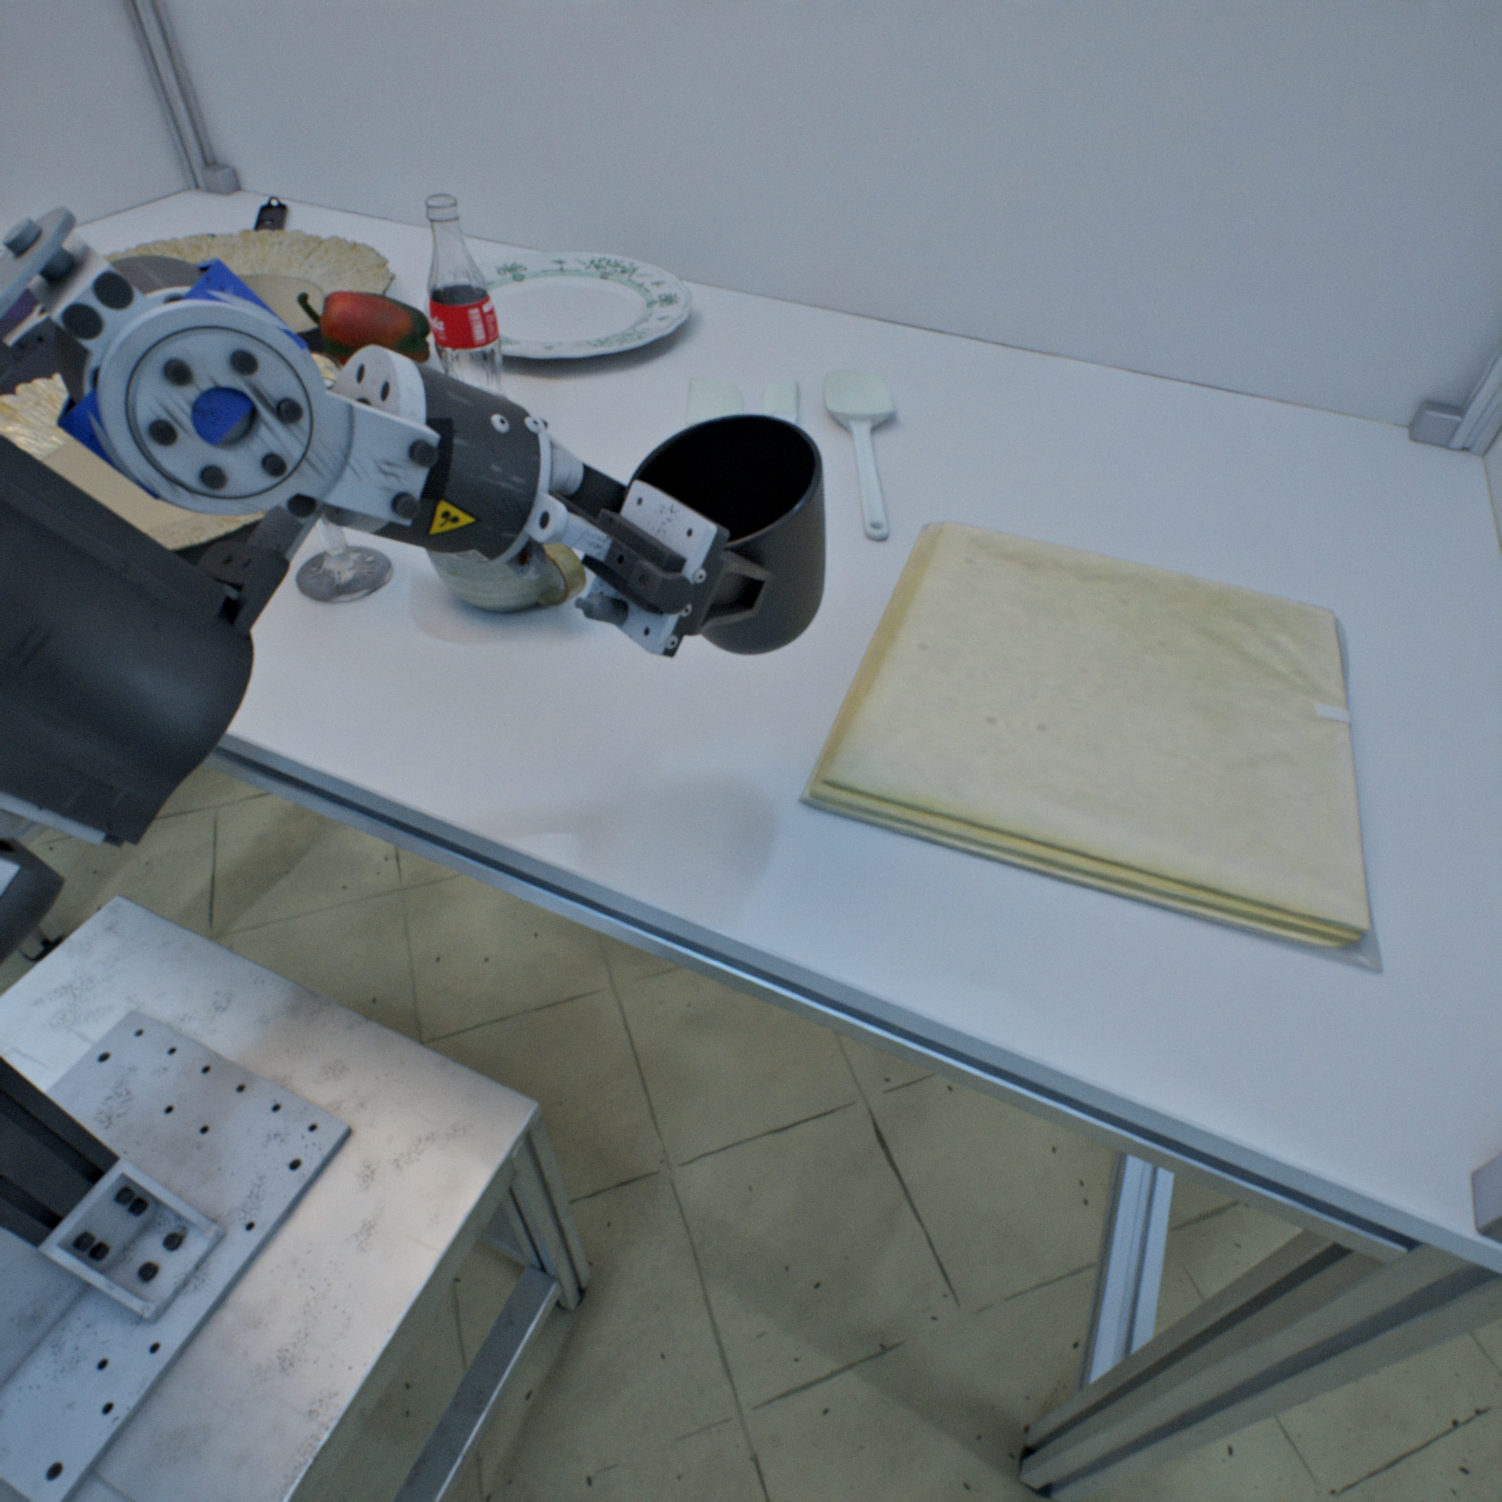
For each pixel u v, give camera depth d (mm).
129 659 232
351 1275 636
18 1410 571
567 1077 1228
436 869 1453
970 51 808
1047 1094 458
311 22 1036
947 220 901
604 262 1021
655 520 310
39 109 1040
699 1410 982
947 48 813
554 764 533
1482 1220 370
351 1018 766
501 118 1017
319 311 933
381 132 1087
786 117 901
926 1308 1054
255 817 1514
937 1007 434
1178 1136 411
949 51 814
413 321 822
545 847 492
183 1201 656
